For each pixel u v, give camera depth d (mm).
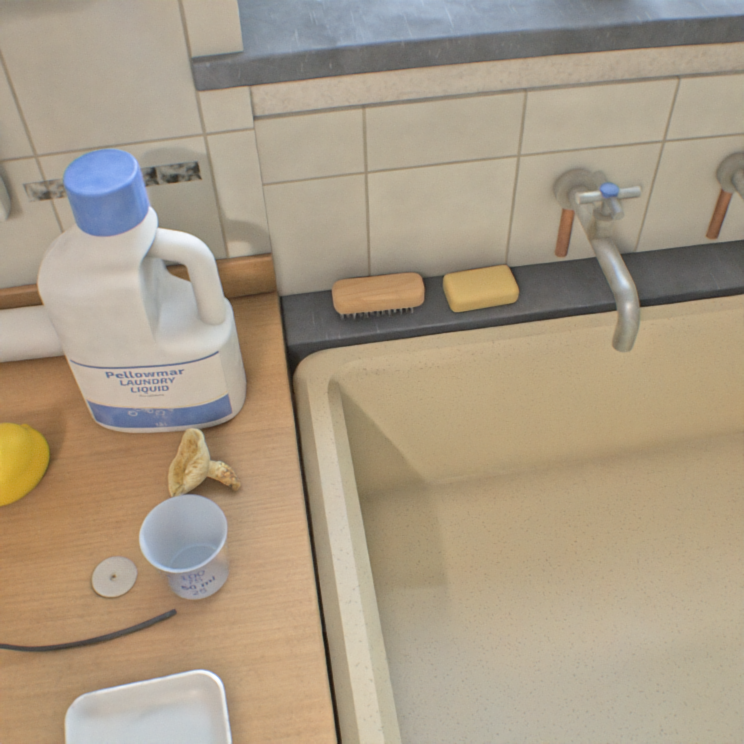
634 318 800
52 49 707
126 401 792
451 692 913
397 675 926
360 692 689
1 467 745
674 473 1079
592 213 834
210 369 775
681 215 968
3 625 712
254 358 891
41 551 756
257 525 770
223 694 655
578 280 976
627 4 783
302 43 744
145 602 725
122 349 739
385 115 811
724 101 857
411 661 935
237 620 714
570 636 949
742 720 885
